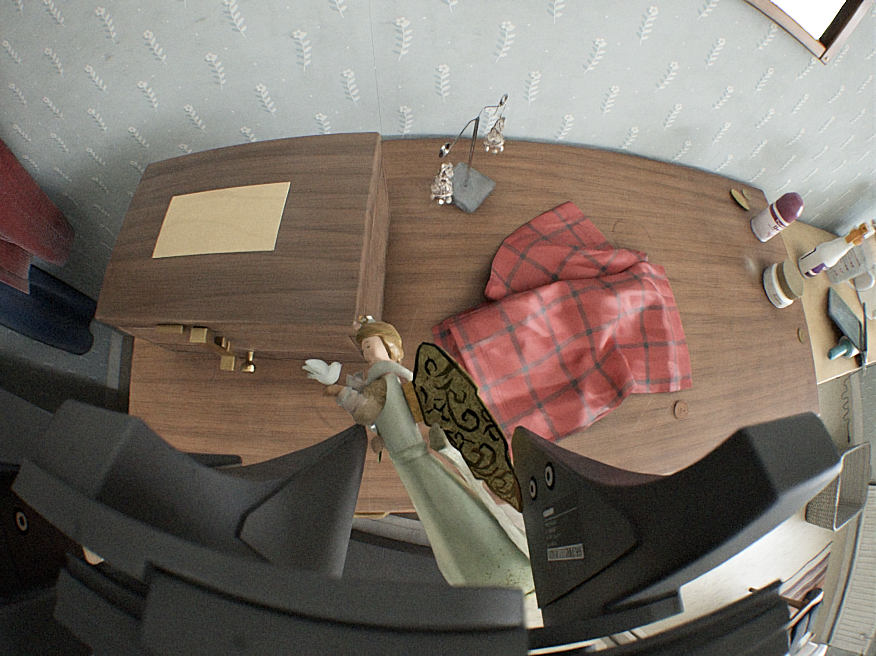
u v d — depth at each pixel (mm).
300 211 246
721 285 401
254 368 316
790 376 372
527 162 430
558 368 356
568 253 371
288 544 65
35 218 273
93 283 705
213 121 354
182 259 232
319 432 333
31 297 523
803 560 986
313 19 252
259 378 343
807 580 934
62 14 95
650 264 382
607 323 345
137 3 149
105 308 218
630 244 406
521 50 309
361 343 152
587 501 68
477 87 366
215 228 239
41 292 564
